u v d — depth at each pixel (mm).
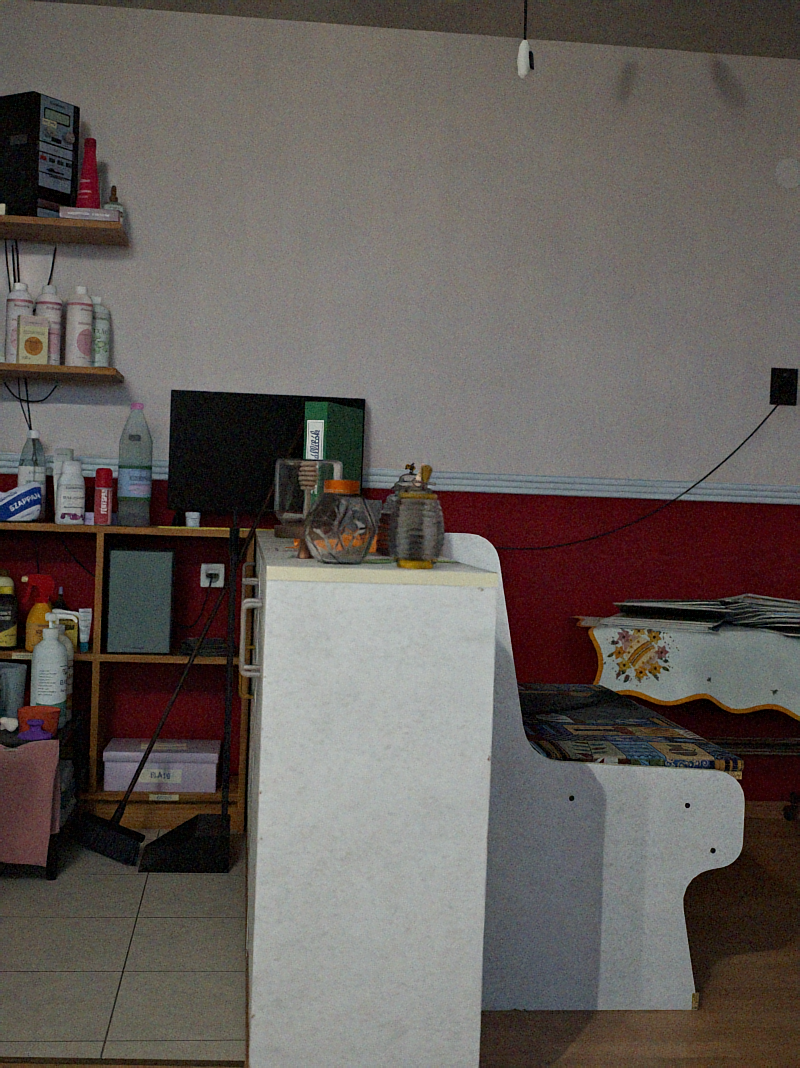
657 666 3601
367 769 1836
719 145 4022
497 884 2426
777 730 4087
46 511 3833
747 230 4038
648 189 4002
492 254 3955
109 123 3826
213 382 3876
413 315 3934
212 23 3851
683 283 4020
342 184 3902
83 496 3619
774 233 4047
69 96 3812
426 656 1841
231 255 3872
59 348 3655
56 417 3830
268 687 1818
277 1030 1831
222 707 3902
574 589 4007
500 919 2428
